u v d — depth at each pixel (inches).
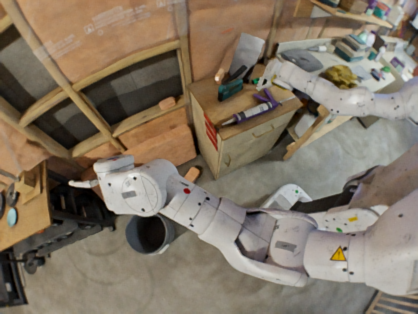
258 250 10.33
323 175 61.78
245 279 48.04
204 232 10.58
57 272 45.60
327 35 41.28
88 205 50.55
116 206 10.49
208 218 10.66
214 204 11.17
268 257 9.98
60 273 45.62
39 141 28.34
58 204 39.18
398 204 5.77
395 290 4.57
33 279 42.36
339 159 64.54
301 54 40.05
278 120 38.37
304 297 43.94
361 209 13.97
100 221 47.47
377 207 12.78
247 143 41.77
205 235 10.56
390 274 4.57
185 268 49.74
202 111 38.26
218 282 47.85
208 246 52.67
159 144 49.89
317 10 28.51
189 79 38.15
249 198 58.90
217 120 33.79
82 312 40.20
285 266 8.75
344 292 42.63
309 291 44.68
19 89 20.16
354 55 39.15
